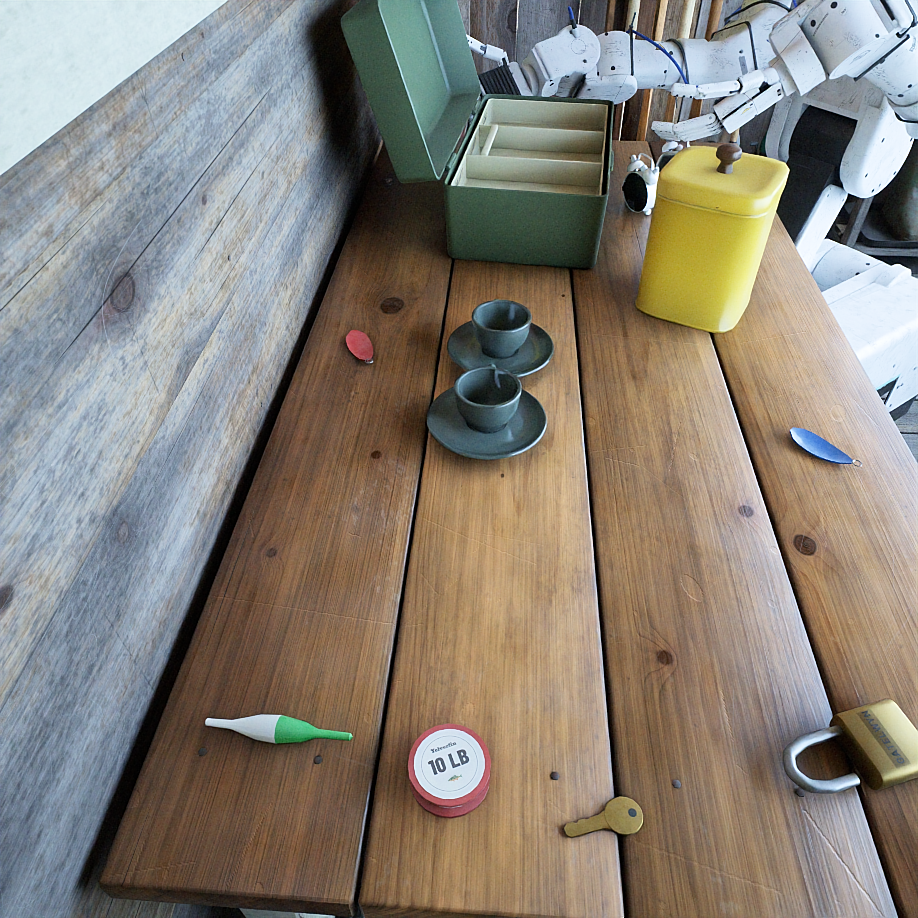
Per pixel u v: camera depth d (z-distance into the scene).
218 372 0.651
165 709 0.525
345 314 0.905
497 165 1.026
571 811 0.472
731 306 0.848
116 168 0.456
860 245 2.423
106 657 0.478
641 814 0.469
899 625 0.574
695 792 0.481
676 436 0.738
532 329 0.850
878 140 1.311
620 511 0.663
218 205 0.629
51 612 0.410
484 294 0.939
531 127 1.195
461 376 0.718
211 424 0.637
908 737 0.486
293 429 0.747
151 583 0.536
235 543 0.637
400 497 0.677
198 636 0.569
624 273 0.977
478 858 0.452
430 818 0.469
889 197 2.507
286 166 0.808
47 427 0.405
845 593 0.596
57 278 0.412
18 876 0.396
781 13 1.298
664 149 1.139
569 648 0.560
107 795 0.481
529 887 0.440
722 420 0.755
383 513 0.662
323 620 0.579
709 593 0.597
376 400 0.781
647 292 0.886
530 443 0.702
